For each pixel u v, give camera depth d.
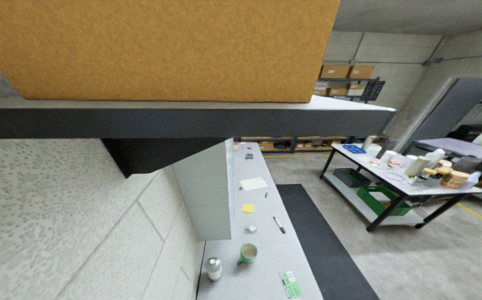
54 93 0.099
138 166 0.241
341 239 1.629
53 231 0.144
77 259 0.165
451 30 2.458
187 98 0.103
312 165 3.079
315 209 2.005
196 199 0.513
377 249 1.536
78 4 0.075
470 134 3.552
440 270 1.371
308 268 0.734
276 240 0.862
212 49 0.087
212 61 0.091
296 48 0.088
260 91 0.102
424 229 1.757
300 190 2.354
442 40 2.758
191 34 0.083
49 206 0.141
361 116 0.089
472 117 3.814
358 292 1.215
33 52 0.086
